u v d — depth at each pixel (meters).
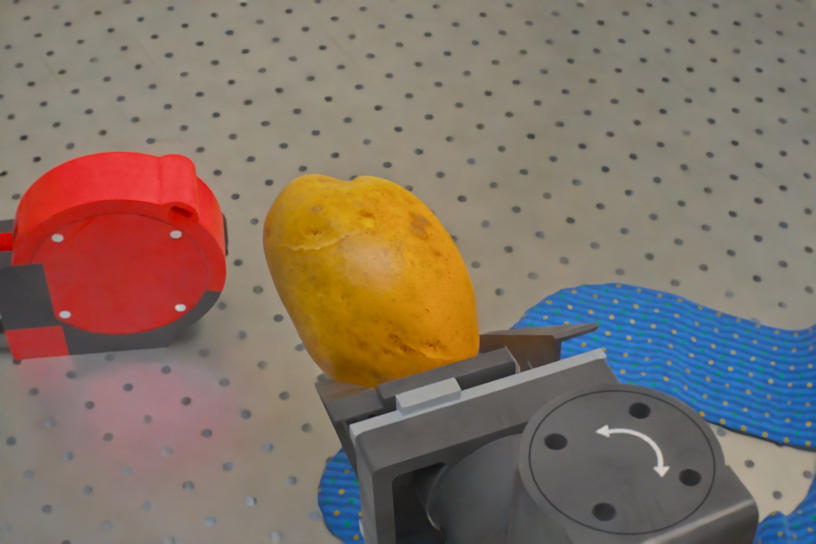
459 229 0.824
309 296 0.549
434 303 0.542
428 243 0.552
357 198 0.552
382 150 0.867
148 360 0.746
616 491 0.354
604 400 0.380
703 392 0.743
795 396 0.742
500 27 0.959
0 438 0.704
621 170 0.866
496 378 0.480
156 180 0.672
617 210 0.842
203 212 0.687
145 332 0.739
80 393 0.728
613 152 0.877
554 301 0.782
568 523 0.347
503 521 0.438
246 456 0.707
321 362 0.564
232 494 0.691
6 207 0.818
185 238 0.684
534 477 0.359
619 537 0.343
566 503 0.352
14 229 0.691
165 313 0.729
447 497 0.460
